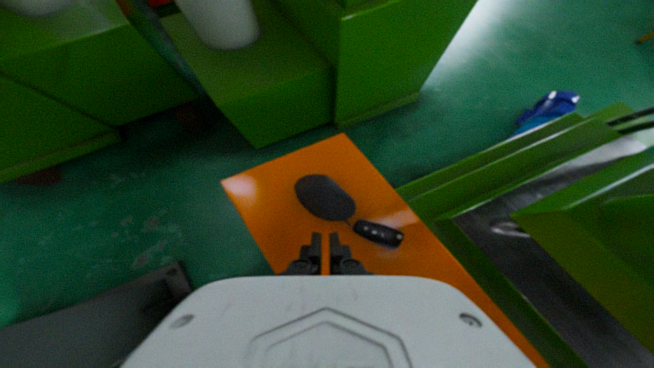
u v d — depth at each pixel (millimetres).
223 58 843
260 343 51
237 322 58
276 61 834
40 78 789
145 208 1160
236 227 1118
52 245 1105
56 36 731
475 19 1584
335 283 75
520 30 1541
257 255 1072
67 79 827
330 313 61
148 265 1065
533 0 1640
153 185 1202
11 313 1006
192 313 63
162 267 1038
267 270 1048
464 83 1396
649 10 1584
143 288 892
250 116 903
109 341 676
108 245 1100
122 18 755
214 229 1117
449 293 71
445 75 1420
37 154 1050
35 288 1040
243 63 833
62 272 1061
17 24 754
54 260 1080
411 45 868
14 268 1071
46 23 753
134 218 1143
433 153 1237
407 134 1280
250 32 833
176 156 1259
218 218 1135
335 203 286
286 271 104
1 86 743
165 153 1266
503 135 1267
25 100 813
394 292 71
